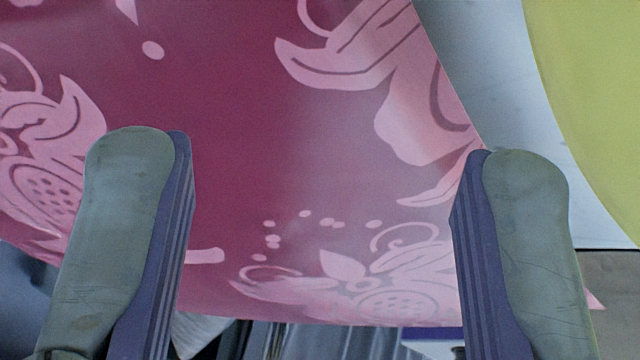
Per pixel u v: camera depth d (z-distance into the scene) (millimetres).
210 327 1399
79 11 297
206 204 374
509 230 104
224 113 317
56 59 318
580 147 192
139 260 99
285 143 328
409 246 414
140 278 98
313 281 435
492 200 108
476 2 359
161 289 100
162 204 105
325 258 413
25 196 415
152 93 317
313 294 451
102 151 109
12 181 404
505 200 107
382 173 353
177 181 109
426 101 326
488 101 432
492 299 99
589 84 175
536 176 110
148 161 108
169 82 310
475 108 441
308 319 511
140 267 99
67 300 96
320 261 416
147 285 98
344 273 431
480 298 102
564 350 94
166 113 325
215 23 281
